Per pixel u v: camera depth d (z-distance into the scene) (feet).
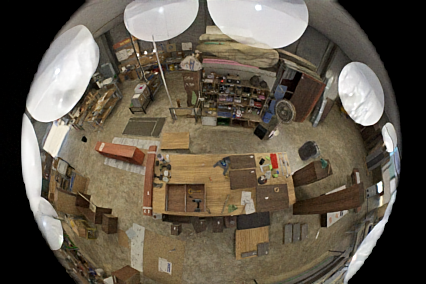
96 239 6.100
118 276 3.110
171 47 15.544
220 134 12.816
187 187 7.888
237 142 12.366
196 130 13.052
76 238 4.641
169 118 13.928
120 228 7.657
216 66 9.091
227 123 13.040
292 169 10.854
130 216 8.468
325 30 4.130
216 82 9.390
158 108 14.851
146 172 8.121
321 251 5.514
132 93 17.180
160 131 12.878
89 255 4.174
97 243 5.852
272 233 7.964
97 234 6.512
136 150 9.957
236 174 8.166
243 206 7.313
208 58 8.384
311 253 5.857
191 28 12.759
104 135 12.923
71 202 5.657
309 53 11.942
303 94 10.293
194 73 8.475
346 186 7.838
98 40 9.387
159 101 15.555
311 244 6.495
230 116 12.000
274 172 8.410
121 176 10.336
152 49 15.879
